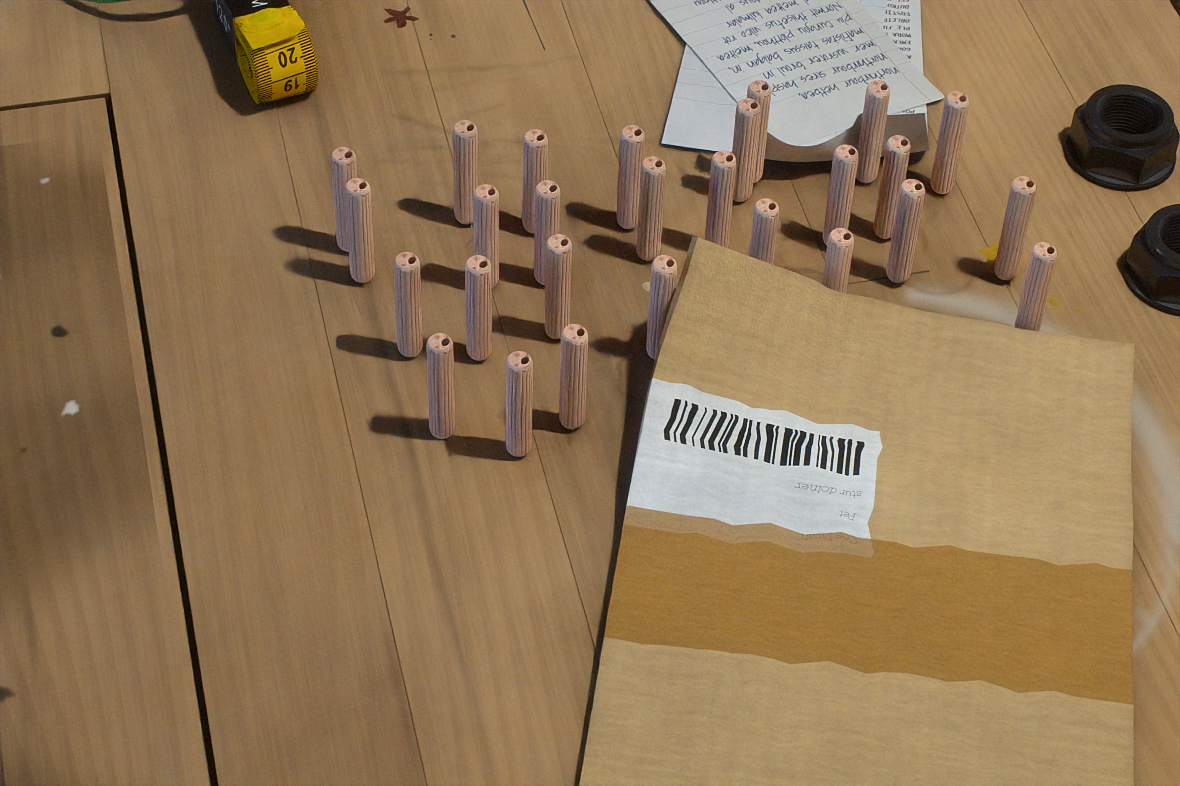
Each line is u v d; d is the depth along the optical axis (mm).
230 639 686
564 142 831
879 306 756
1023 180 761
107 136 827
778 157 816
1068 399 748
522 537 714
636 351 766
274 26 828
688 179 820
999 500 718
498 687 677
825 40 868
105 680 675
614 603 691
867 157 809
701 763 656
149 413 743
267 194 810
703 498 715
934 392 747
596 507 722
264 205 806
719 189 771
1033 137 839
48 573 700
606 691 671
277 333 767
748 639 684
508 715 671
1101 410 746
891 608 693
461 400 750
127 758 658
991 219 811
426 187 814
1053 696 673
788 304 747
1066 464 732
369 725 668
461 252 794
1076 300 786
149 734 664
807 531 710
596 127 837
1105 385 751
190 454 732
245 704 671
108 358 758
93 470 727
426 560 707
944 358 753
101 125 831
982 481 725
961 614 693
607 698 670
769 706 669
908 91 851
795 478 721
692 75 854
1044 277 746
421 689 676
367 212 758
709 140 831
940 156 804
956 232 806
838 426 738
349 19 873
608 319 775
